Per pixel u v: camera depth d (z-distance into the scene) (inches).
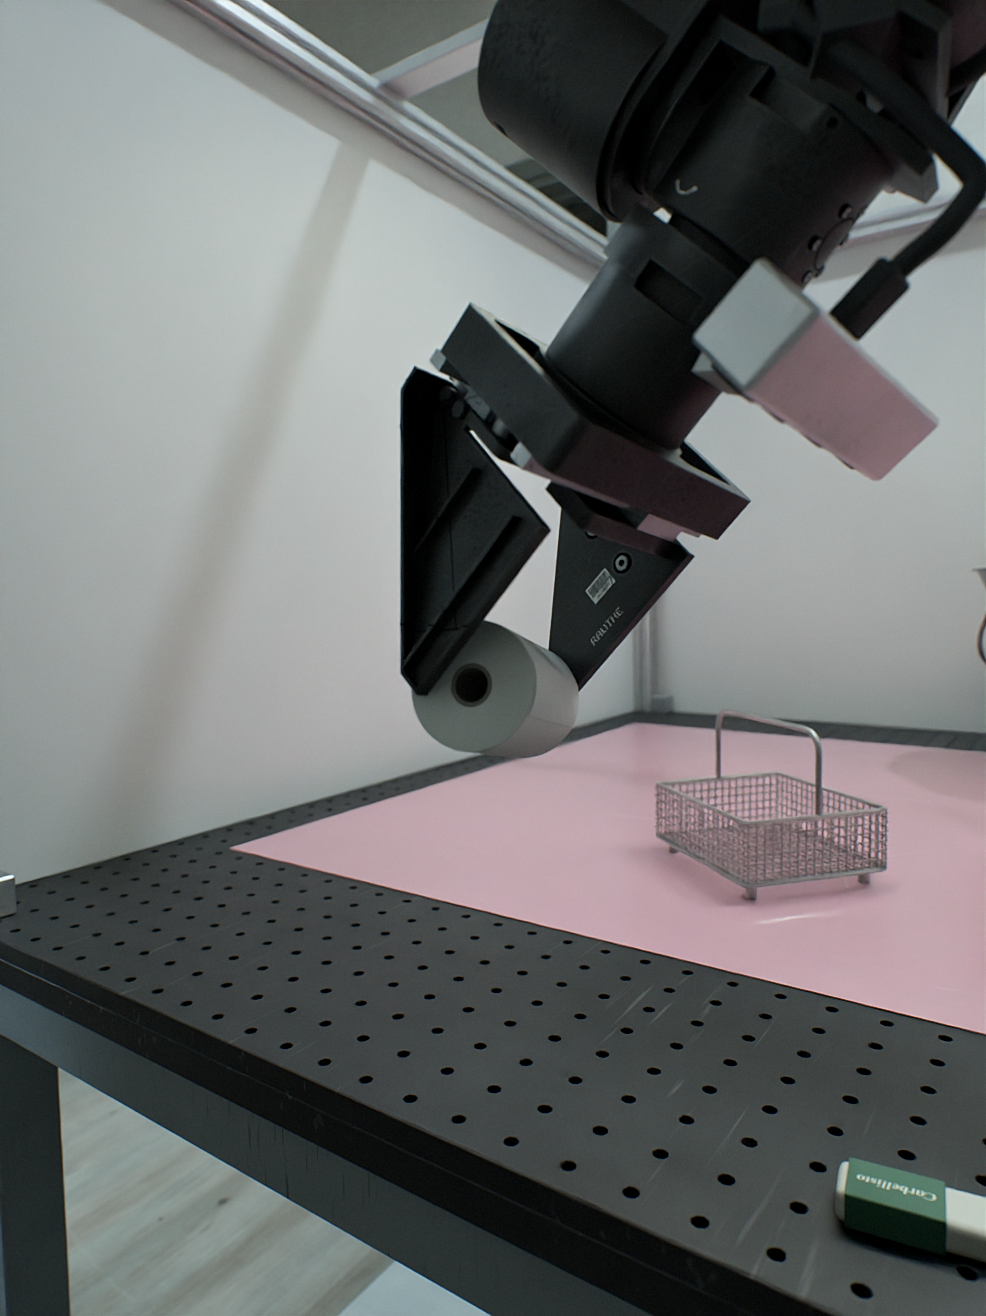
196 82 29.51
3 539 24.70
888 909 22.20
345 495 35.84
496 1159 12.74
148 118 28.07
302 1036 16.37
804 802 33.27
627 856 26.93
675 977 18.59
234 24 29.76
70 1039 20.37
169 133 28.71
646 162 10.45
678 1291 11.12
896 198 73.58
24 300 25.01
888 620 50.36
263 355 32.16
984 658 38.52
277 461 32.84
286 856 27.49
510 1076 14.91
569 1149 12.94
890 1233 11.02
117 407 27.45
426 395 11.60
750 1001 17.46
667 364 10.31
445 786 36.98
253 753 32.25
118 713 27.75
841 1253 10.85
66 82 25.85
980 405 47.00
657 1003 17.44
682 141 10.64
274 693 33.01
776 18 9.20
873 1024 16.47
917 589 49.37
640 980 18.48
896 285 8.57
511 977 18.72
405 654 11.49
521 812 32.46
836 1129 13.38
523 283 46.37
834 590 51.98
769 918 21.73
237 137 30.95
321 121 34.22
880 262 8.49
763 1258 10.78
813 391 8.71
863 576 50.99
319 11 108.69
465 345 10.82
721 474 12.40
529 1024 16.68
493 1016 17.02
